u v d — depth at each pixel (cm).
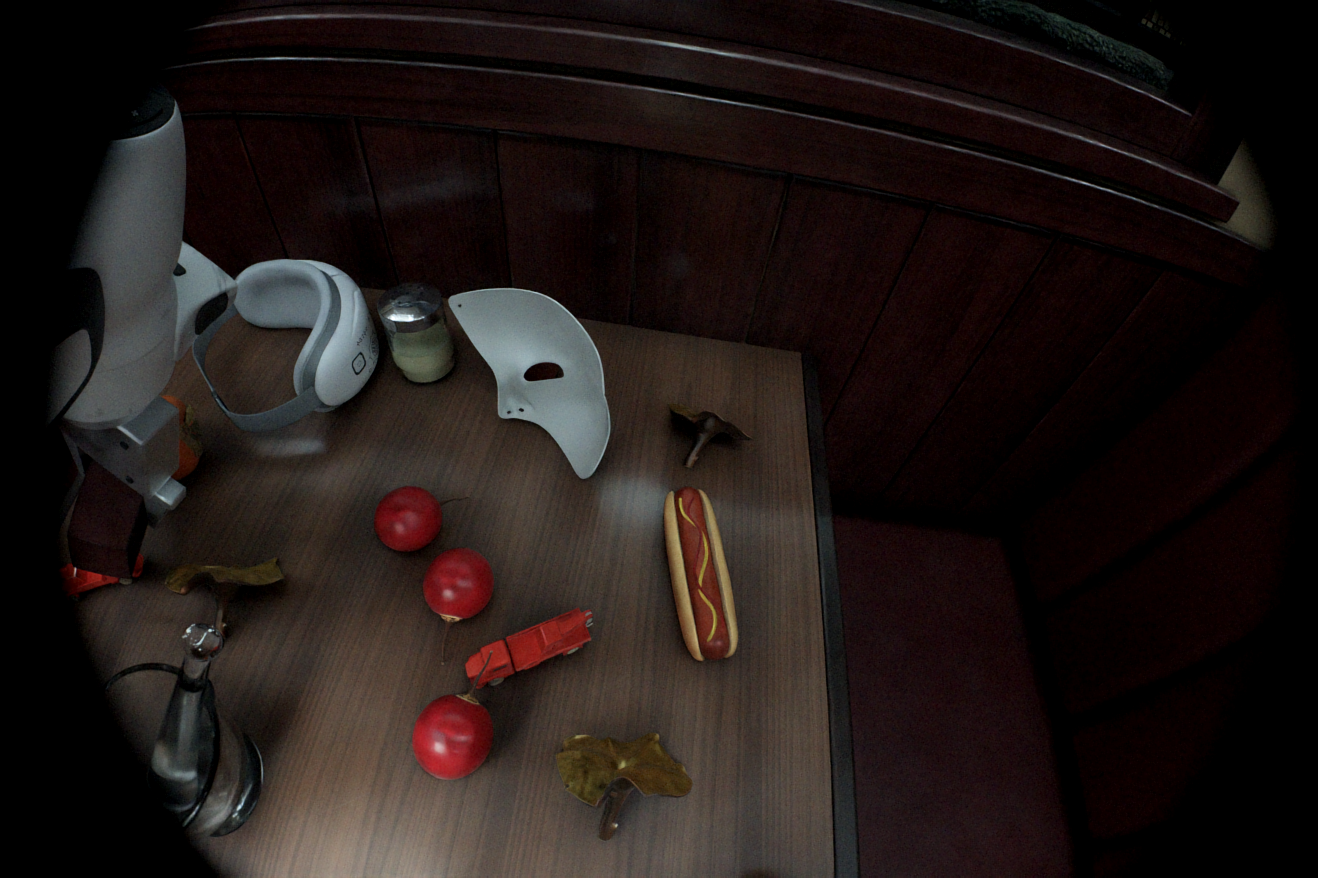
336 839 31.5
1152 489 63.1
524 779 35.7
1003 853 59.6
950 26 42.1
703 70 43.6
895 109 44.4
